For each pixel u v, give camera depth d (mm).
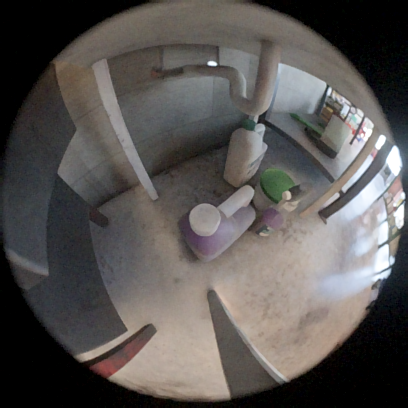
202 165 625
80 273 154
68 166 278
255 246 424
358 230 378
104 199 503
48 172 66
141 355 168
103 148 342
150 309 306
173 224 473
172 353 200
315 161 410
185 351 211
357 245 328
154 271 382
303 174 610
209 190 549
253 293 335
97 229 451
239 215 294
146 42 83
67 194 223
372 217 388
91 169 361
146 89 276
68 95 119
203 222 169
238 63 304
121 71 180
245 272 378
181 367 151
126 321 262
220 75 196
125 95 254
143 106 320
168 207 509
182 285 360
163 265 395
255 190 485
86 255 210
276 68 103
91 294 145
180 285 360
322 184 575
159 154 522
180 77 294
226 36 83
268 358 141
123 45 59
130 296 324
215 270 387
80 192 384
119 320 157
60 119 85
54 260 98
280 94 545
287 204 272
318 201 354
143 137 415
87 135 266
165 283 362
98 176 404
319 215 470
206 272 384
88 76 123
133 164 338
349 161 451
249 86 431
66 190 222
